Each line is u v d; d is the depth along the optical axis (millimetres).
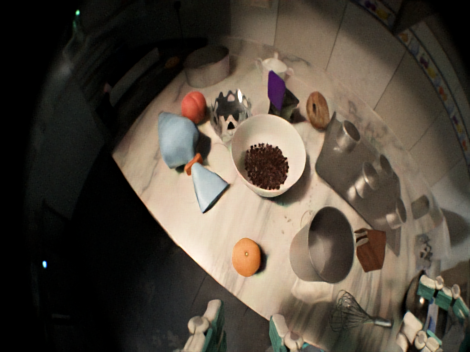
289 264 296
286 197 341
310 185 357
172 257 1091
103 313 779
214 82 457
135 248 1066
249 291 275
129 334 802
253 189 279
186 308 982
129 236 1090
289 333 91
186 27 517
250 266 245
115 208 1154
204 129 390
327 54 387
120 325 804
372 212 347
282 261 297
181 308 976
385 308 265
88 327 463
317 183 361
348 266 199
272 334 101
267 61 418
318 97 354
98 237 1018
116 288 910
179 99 436
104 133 391
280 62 416
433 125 207
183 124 284
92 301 770
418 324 52
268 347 943
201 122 399
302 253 222
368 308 268
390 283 287
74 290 493
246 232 311
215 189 317
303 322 261
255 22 419
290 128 318
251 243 258
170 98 440
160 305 955
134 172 336
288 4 309
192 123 303
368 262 267
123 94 455
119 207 1163
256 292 276
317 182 361
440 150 218
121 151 358
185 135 281
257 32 454
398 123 353
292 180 316
